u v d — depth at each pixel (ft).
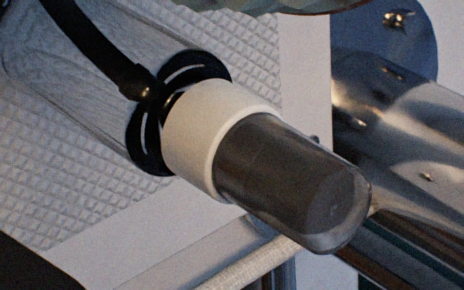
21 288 0.250
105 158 1.130
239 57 1.197
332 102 1.454
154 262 1.243
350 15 1.476
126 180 1.161
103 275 1.199
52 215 1.114
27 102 1.040
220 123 0.751
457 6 1.665
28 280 0.255
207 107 0.764
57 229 1.126
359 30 1.500
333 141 1.442
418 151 1.355
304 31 1.253
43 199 1.099
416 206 1.352
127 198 1.172
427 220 1.344
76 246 1.157
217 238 1.521
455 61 1.717
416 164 1.352
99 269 1.192
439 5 1.636
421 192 1.344
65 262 1.156
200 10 0.627
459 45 1.708
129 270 1.222
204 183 0.761
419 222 1.356
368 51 1.530
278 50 1.232
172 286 1.500
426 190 1.338
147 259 1.234
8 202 1.072
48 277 0.264
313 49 1.274
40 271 0.262
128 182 1.164
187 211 1.245
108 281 1.208
